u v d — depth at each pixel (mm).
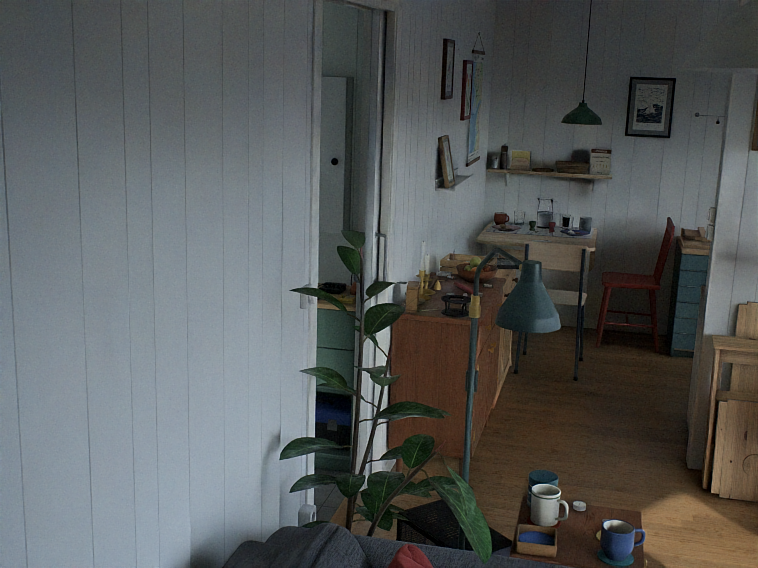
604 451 4645
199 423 2180
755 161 4128
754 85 4065
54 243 1543
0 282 1413
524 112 6664
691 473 4422
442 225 5196
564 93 6573
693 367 4975
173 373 2022
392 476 2806
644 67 6414
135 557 1922
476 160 6181
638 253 6685
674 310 6219
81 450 1680
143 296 1859
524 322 2178
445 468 4385
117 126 1707
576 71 6524
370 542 2471
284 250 2658
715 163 6437
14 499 1495
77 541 1694
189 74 1975
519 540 2561
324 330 4137
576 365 5683
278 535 2511
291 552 2110
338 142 4221
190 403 2122
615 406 5277
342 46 4247
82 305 1643
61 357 1592
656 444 4755
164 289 1947
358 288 3982
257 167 2400
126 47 1714
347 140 4248
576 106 6573
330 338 4138
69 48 1537
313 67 2754
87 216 1634
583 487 4234
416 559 2208
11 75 1396
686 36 6311
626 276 6496
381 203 3881
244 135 2298
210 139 2106
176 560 2120
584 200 6695
